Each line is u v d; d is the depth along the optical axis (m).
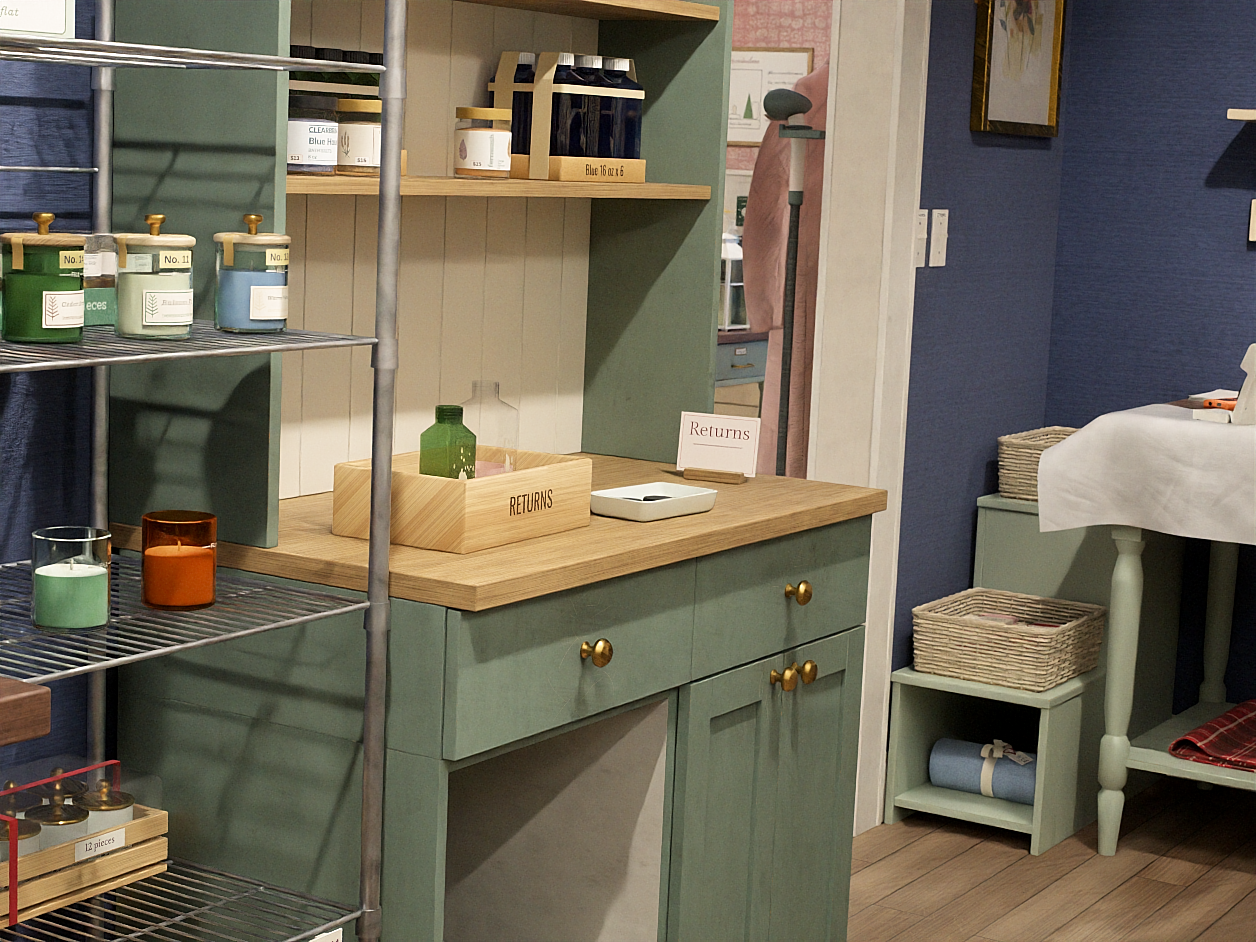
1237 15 4.857
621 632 2.697
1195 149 4.936
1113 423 4.324
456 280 3.167
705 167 3.322
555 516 2.734
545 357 3.376
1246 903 4.212
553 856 2.972
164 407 2.616
